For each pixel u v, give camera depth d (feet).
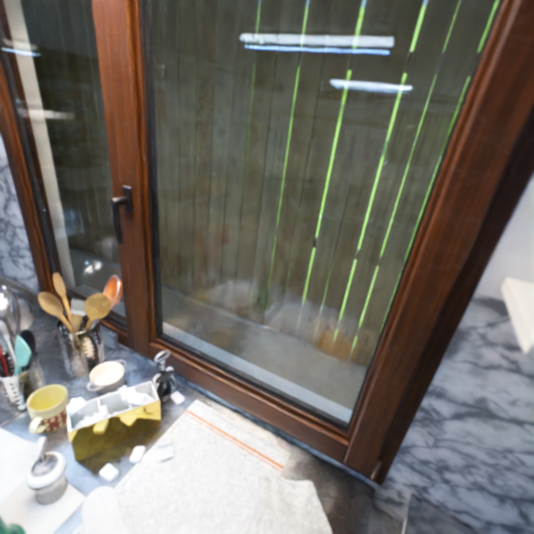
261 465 2.807
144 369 3.657
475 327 1.928
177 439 2.935
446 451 2.327
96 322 3.573
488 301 1.844
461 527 2.401
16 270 4.553
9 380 2.845
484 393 2.046
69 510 2.377
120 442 2.846
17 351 2.707
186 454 2.820
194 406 3.274
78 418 2.789
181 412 3.208
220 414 3.224
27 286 4.508
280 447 2.991
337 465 2.910
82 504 2.419
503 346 1.893
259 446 2.963
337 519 2.512
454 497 2.438
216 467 2.748
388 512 2.819
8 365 3.150
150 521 2.355
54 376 3.430
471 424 2.162
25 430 2.876
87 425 2.573
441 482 2.444
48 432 2.867
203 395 3.426
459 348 2.017
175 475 2.654
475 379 2.040
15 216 4.022
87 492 2.491
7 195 3.928
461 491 2.390
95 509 2.380
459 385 2.104
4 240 4.392
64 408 2.886
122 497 2.472
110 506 2.406
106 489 2.512
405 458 2.522
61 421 2.897
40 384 3.109
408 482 2.594
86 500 2.437
